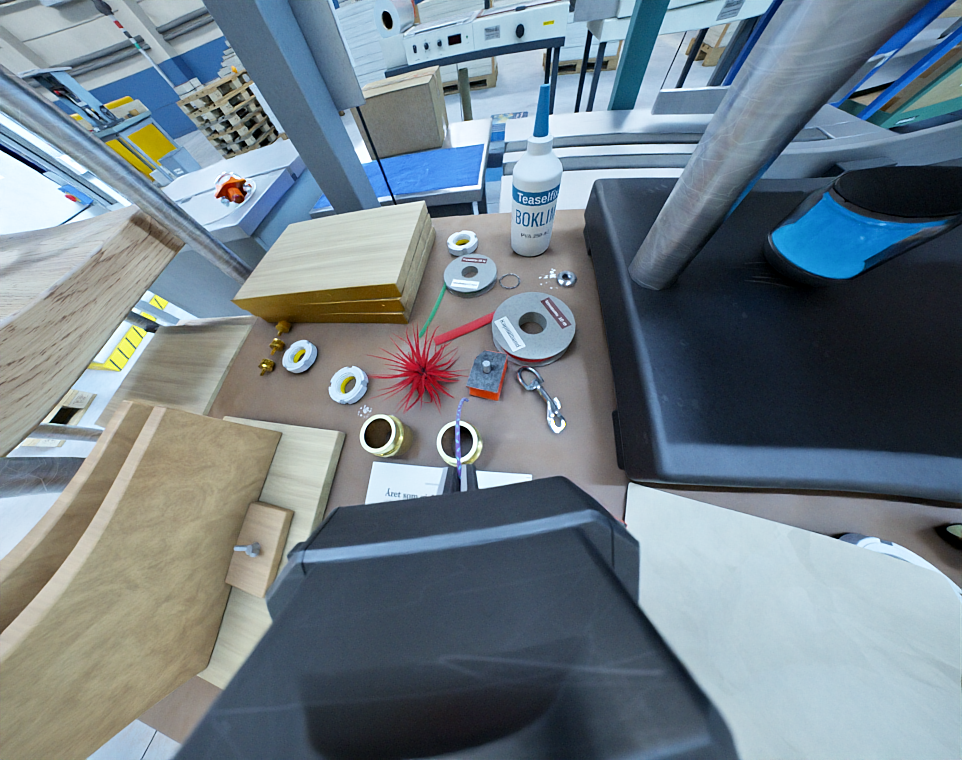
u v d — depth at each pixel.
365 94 0.618
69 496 0.134
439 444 0.196
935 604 0.123
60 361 0.240
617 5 0.997
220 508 0.191
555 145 0.619
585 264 0.312
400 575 0.051
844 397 0.134
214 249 0.351
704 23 0.983
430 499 0.079
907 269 0.163
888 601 0.128
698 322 0.174
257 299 0.296
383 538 0.061
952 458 0.113
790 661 0.133
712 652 0.142
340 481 0.241
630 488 0.197
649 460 0.151
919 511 0.153
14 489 0.191
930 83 1.108
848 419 0.129
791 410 0.138
